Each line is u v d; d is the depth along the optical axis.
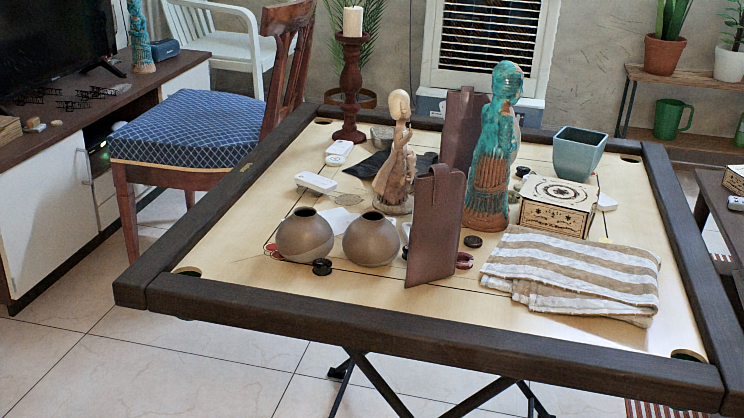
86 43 2.320
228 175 1.252
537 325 0.914
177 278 0.942
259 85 2.940
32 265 1.923
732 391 0.787
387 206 1.177
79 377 1.743
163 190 2.712
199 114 2.045
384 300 0.950
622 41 3.084
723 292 0.973
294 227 1.004
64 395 1.683
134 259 2.118
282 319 0.887
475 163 1.122
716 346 0.860
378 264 1.011
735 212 1.817
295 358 1.847
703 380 0.800
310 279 0.989
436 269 0.984
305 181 1.228
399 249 1.031
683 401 0.805
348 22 1.366
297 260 1.010
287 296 0.915
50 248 1.991
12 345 1.842
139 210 2.552
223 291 0.919
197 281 0.937
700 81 2.863
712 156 3.209
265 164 1.319
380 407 1.695
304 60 2.072
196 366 1.800
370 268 1.023
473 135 1.282
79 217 2.108
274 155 1.362
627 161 1.495
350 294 0.959
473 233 1.136
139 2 2.411
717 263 2.125
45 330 1.905
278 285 0.971
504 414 1.693
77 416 1.623
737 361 0.835
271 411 1.666
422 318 0.884
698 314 0.931
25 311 1.979
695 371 0.814
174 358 1.825
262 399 1.702
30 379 1.728
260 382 1.756
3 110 1.954
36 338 1.873
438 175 0.907
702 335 0.902
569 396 1.762
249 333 1.935
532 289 0.961
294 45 3.290
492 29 2.958
